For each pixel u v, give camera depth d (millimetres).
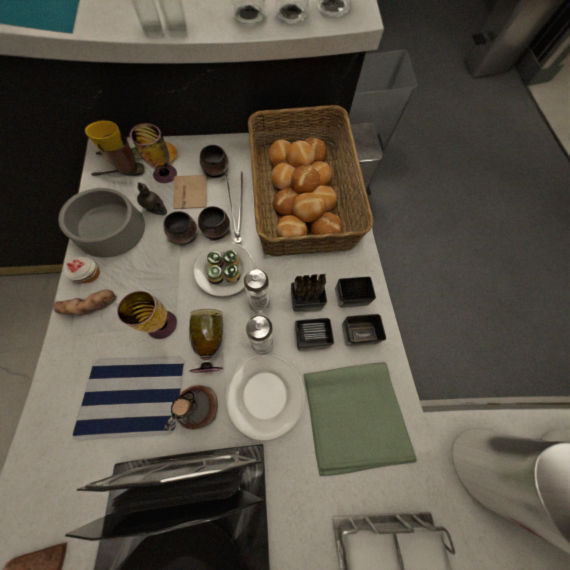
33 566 535
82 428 613
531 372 1526
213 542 516
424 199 1968
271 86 842
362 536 515
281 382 592
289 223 750
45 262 1639
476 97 2330
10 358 1567
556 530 407
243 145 940
